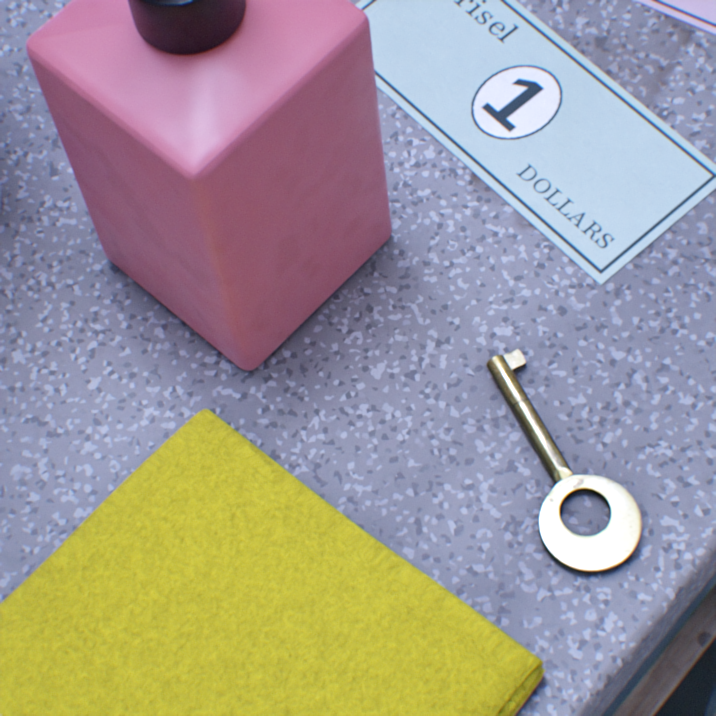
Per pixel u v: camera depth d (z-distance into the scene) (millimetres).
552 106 658
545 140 652
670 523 578
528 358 611
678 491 583
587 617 565
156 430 608
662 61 665
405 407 605
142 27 511
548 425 598
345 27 525
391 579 563
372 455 598
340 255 610
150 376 618
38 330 631
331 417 606
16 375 623
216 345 614
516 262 629
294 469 598
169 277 595
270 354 619
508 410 602
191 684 553
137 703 550
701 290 618
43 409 616
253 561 572
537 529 581
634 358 607
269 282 580
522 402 595
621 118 654
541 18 679
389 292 627
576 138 651
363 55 536
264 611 564
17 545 592
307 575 568
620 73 664
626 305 617
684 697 1312
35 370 623
